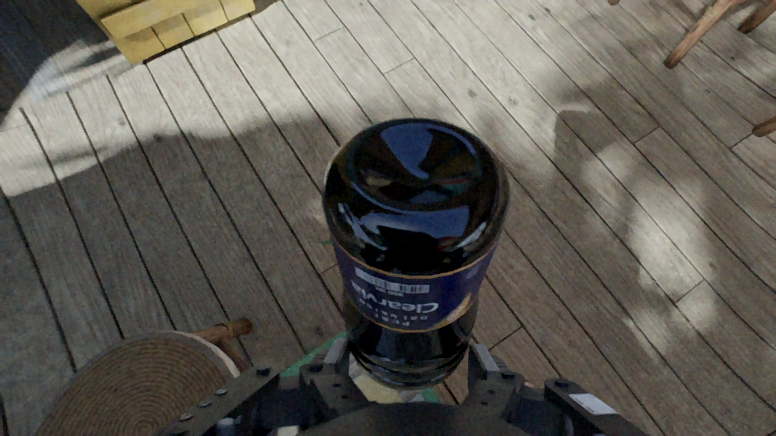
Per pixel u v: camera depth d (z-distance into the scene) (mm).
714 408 1174
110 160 1420
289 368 496
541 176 1422
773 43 1630
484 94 1535
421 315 147
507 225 1358
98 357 769
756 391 1195
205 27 1565
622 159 1449
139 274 1286
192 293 1268
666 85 1563
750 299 1284
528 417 154
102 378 754
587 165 1438
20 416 1150
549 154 1451
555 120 1499
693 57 1612
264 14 1653
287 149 1444
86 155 1426
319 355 191
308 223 1351
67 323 1230
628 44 1628
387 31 1631
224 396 135
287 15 1652
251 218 1354
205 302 1259
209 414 122
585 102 1529
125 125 1469
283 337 1227
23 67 1545
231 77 1545
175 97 1511
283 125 1477
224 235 1333
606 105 1525
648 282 1299
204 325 1236
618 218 1372
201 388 752
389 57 1588
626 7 1697
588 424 128
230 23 1634
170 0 1389
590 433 127
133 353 771
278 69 1560
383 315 152
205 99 1510
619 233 1354
